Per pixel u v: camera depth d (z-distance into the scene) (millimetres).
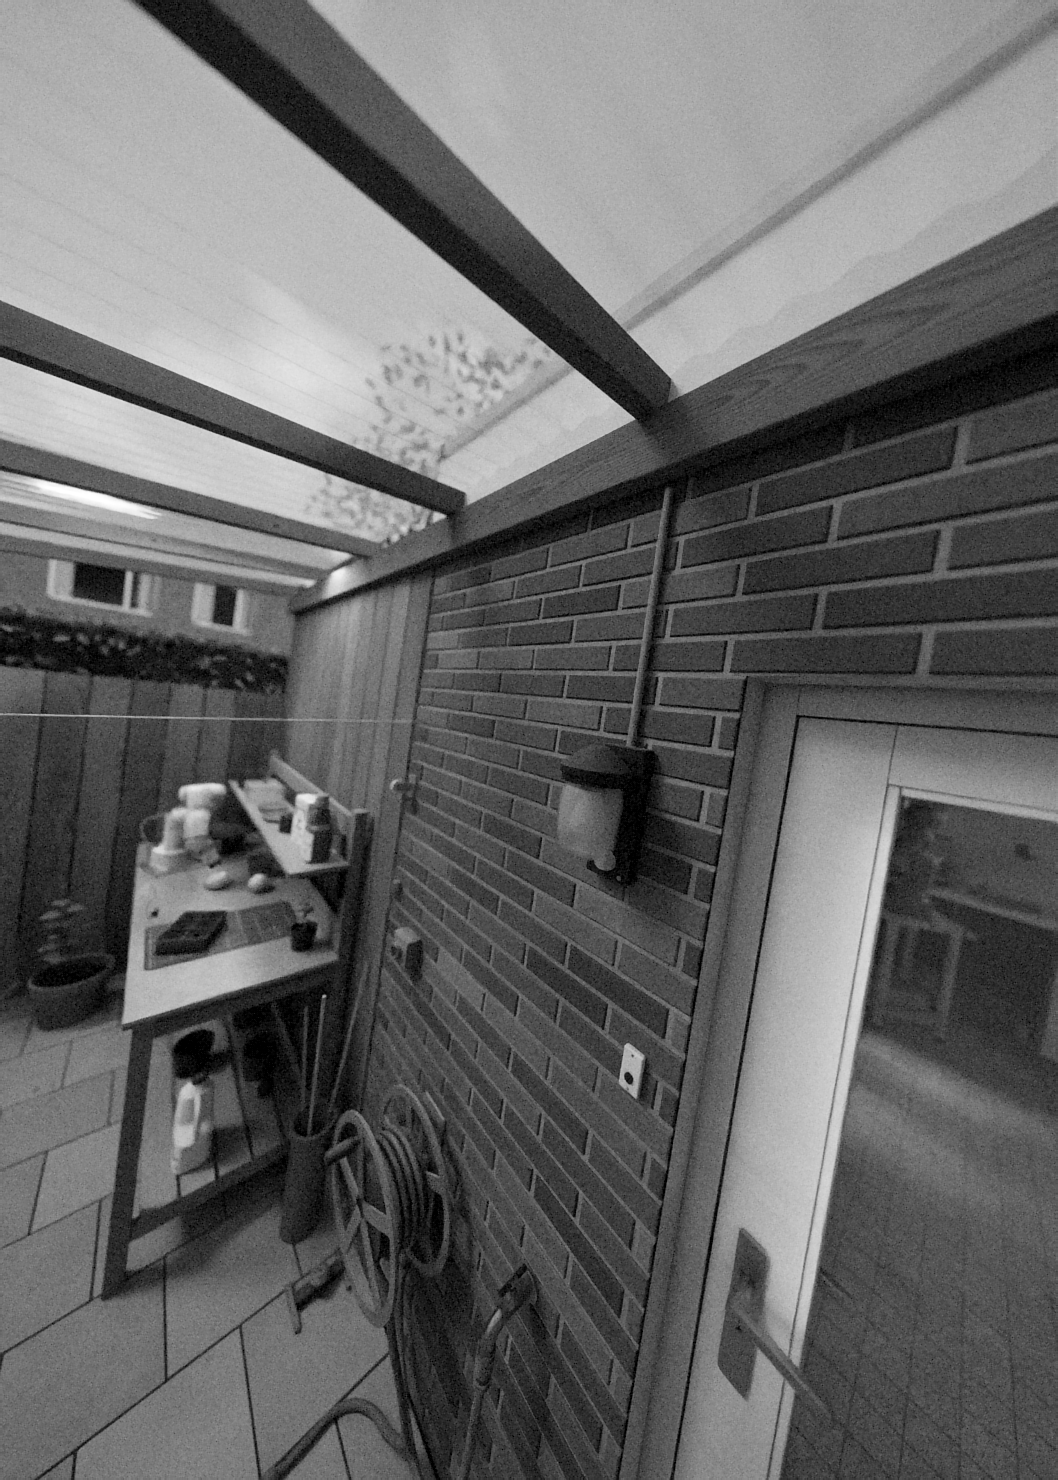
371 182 397
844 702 583
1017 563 421
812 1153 571
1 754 1917
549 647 912
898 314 468
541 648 926
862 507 516
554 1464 725
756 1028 633
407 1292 1094
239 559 1870
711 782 623
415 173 398
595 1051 733
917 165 487
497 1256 866
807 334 536
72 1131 1541
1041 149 415
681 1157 663
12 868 1981
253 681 3098
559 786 852
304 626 2439
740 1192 631
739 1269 616
